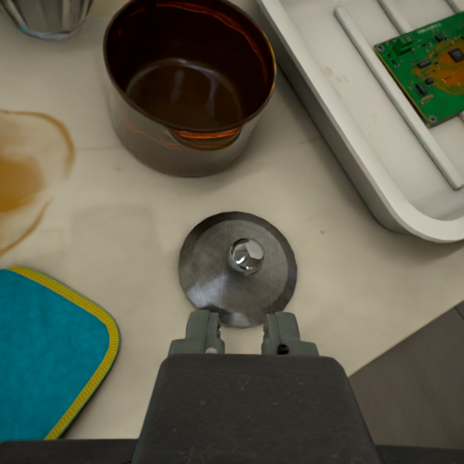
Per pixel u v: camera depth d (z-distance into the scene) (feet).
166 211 0.900
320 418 0.222
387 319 0.913
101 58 0.994
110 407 0.759
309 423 0.218
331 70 1.101
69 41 0.993
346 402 0.234
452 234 0.834
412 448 0.310
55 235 0.840
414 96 1.091
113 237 0.860
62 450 0.302
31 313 0.772
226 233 0.881
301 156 1.010
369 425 3.807
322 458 0.199
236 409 0.226
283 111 1.044
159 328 0.818
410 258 0.973
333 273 0.925
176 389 0.240
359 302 0.914
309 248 0.934
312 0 1.147
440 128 1.103
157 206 0.900
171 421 0.217
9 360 0.748
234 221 0.895
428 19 1.224
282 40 0.929
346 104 1.074
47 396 0.733
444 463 0.300
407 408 3.921
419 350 4.128
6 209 0.838
